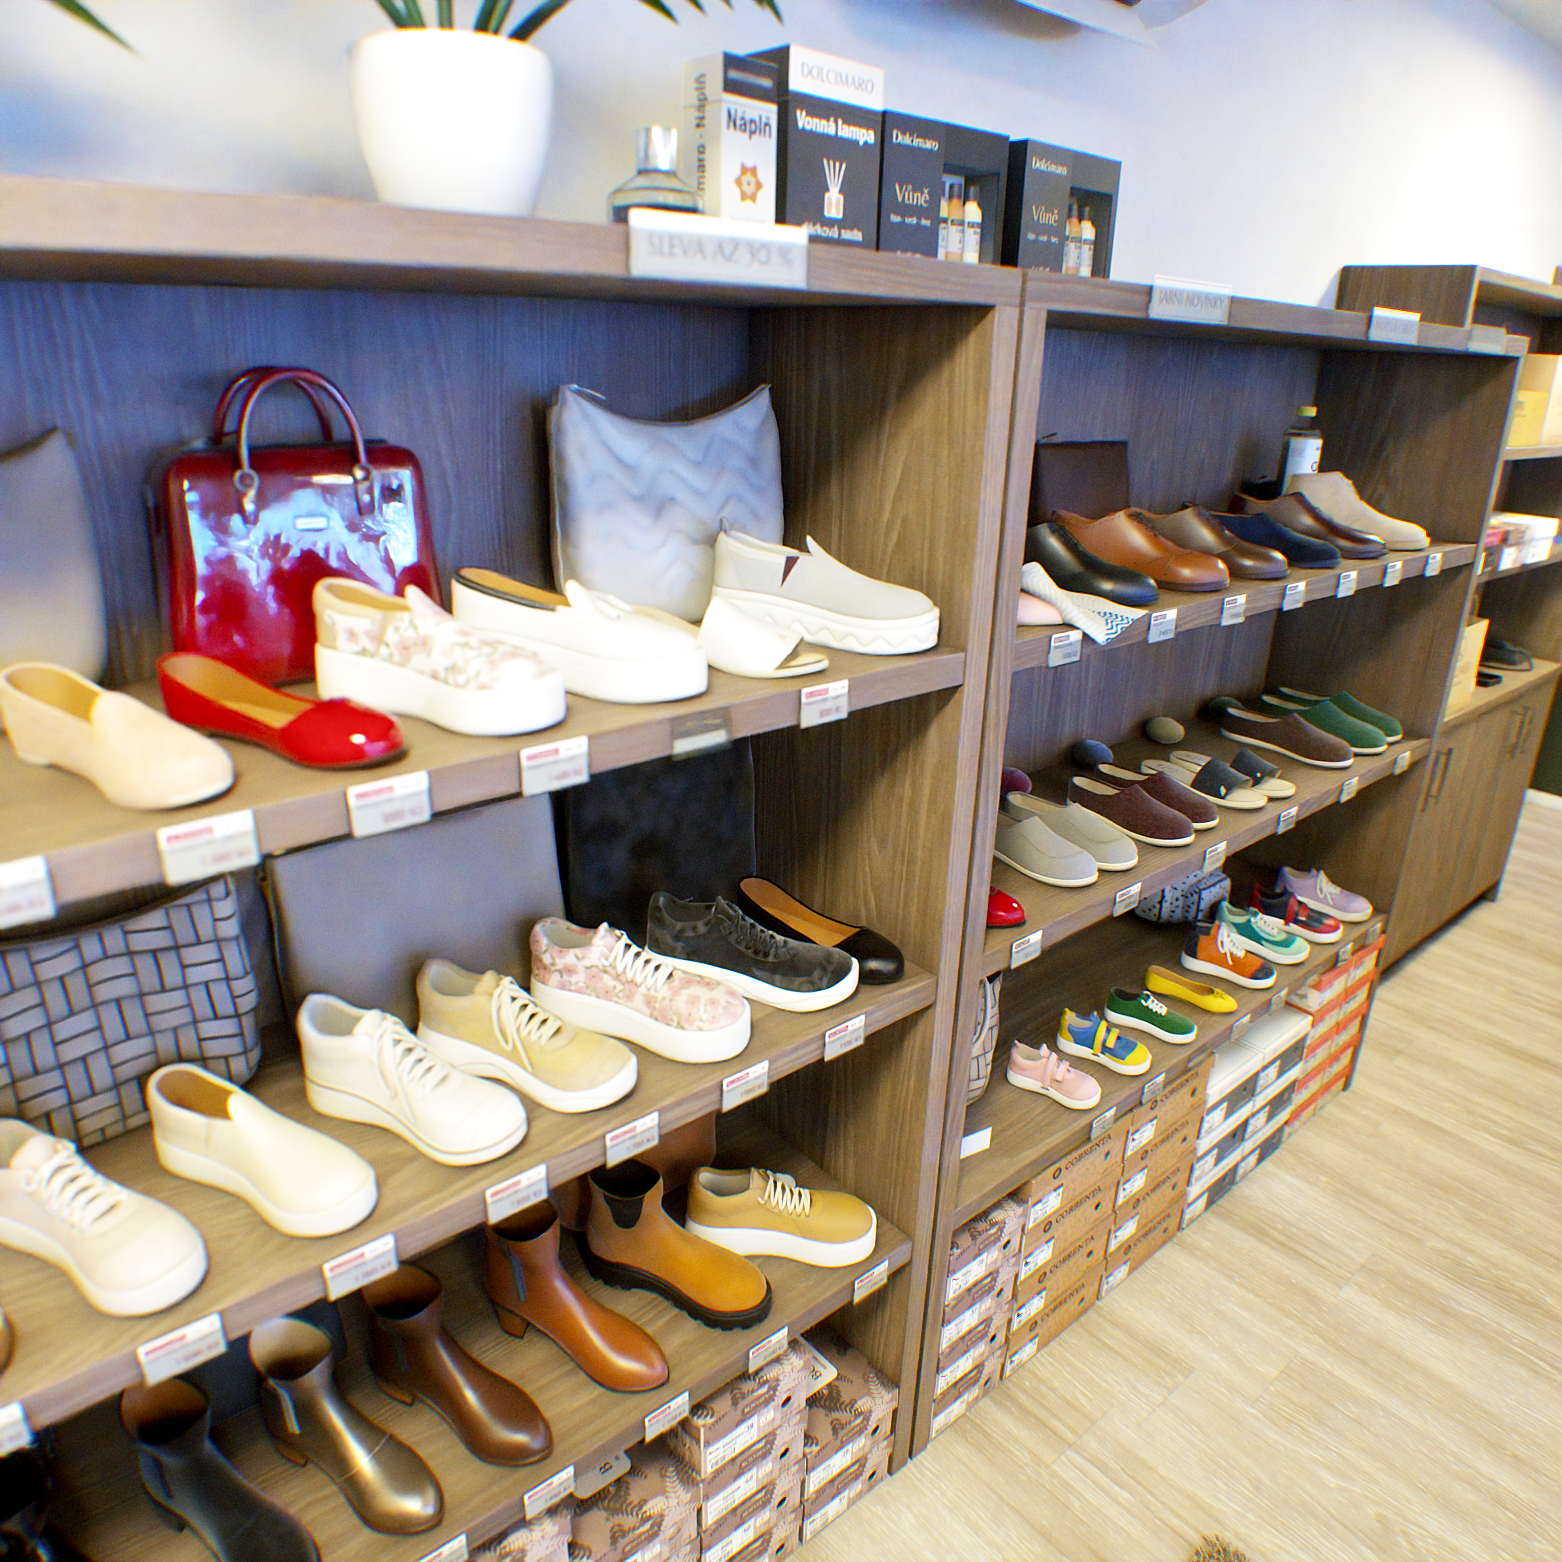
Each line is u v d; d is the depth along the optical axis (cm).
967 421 127.4
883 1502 182.9
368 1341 147.3
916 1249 169.2
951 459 130.4
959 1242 180.0
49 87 97.7
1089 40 181.8
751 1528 163.7
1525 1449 191.9
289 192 113.5
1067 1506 182.6
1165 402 220.6
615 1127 120.3
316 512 111.1
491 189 91.2
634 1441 138.7
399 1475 124.6
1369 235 261.2
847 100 124.1
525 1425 131.9
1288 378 249.2
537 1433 131.6
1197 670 260.0
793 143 120.8
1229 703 260.7
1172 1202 234.5
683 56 137.0
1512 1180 259.5
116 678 113.9
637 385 143.5
